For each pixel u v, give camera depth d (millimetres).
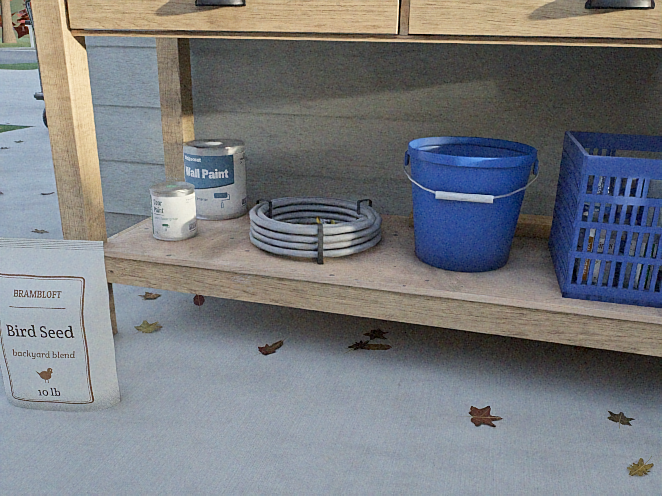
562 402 1268
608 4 941
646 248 1113
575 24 984
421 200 1290
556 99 1552
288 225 1328
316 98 1717
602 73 1507
